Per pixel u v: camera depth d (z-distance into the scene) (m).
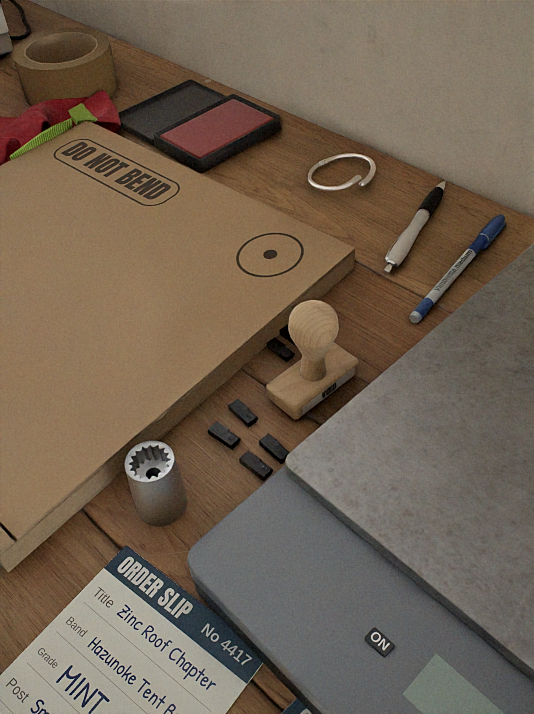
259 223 0.577
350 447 0.395
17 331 0.502
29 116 0.700
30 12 0.953
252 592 0.352
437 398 0.416
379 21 0.621
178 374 0.468
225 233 0.569
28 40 0.777
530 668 0.312
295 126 0.722
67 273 0.543
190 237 0.567
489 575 0.341
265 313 0.504
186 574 0.395
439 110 0.630
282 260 0.544
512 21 0.538
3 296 0.528
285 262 0.542
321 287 0.537
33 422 0.445
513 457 0.386
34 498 0.407
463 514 0.364
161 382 0.464
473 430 0.400
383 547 0.354
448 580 0.340
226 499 0.427
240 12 0.734
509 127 0.590
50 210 0.600
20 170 0.645
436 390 0.420
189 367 0.472
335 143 0.696
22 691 0.355
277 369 0.497
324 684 0.321
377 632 0.334
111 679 0.357
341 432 0.402
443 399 0.416
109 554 0.405
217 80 0.822
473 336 0.449
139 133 0.710
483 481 0.377
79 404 0.454
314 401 0.462
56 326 0.504
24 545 0.400
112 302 0.518
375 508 0.368
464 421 0.404
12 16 0.946
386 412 0.411
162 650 0.366
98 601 0.386
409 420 0.406
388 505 0.369
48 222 0.589
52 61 0.802
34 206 0.605
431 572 0.343
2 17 0.825
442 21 0.579
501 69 0.566
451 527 0.359
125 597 0.386
